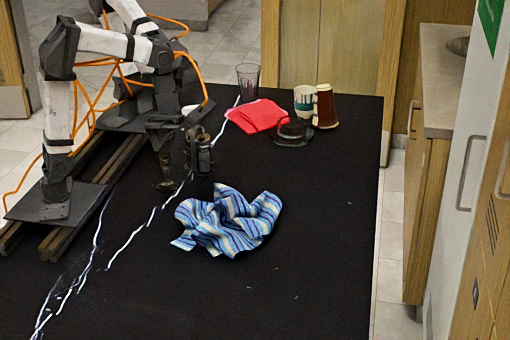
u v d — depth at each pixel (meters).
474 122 1.658
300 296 1.398
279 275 1.459
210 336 1.292
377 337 2.499
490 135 1.416
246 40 5.545
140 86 1.992
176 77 1.607
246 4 6.511
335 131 2.092
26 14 6.155
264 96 2.333
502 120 1.291
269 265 1.490
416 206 2.287
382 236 3.076
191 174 1.846
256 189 1.778
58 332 1.298
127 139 1.945
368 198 1.743
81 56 5.173
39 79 4.746
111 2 1.840
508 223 1.138
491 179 1.342
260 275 1.458
